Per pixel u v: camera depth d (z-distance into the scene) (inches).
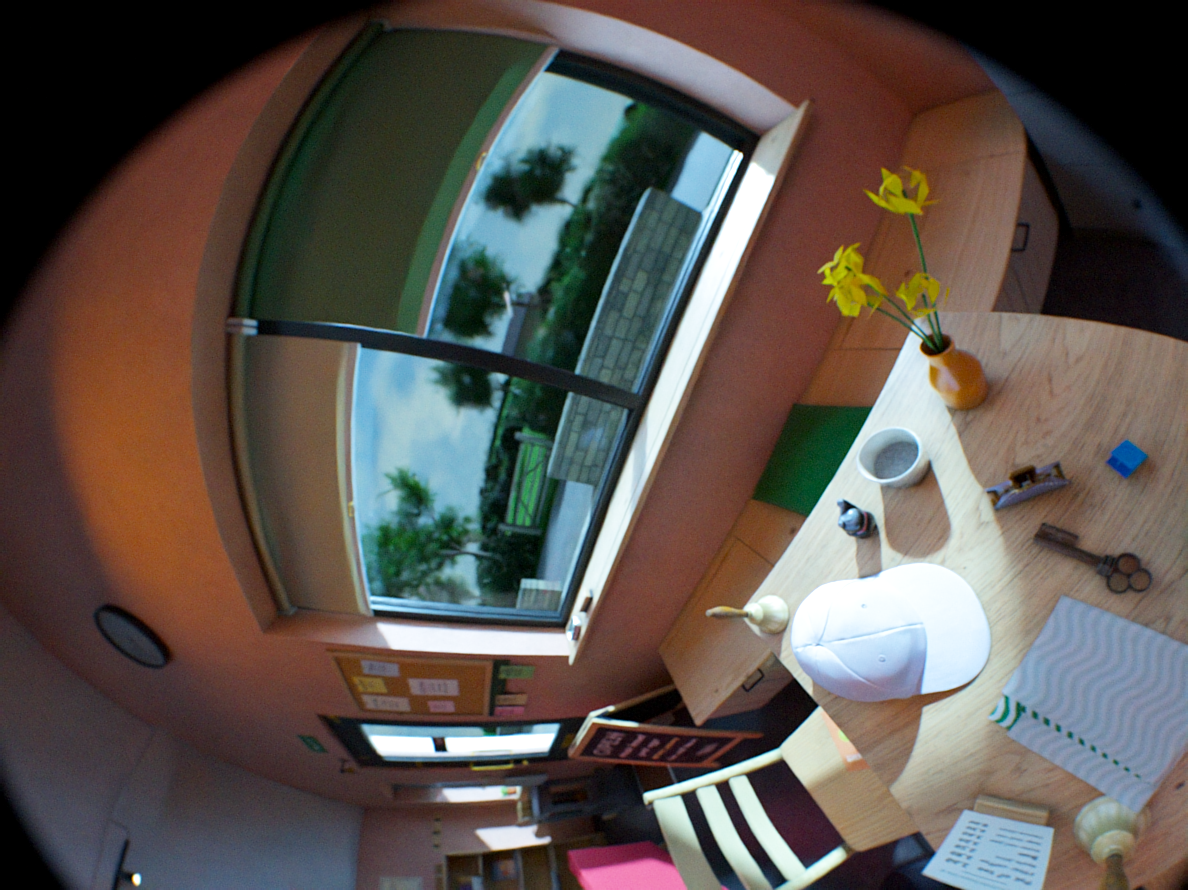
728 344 27.20
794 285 24.13
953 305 15.58
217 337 14.04
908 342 12.74
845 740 22.53
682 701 66.38
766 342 27.81
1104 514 5.29
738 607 39.00
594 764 93.58
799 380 31.45
